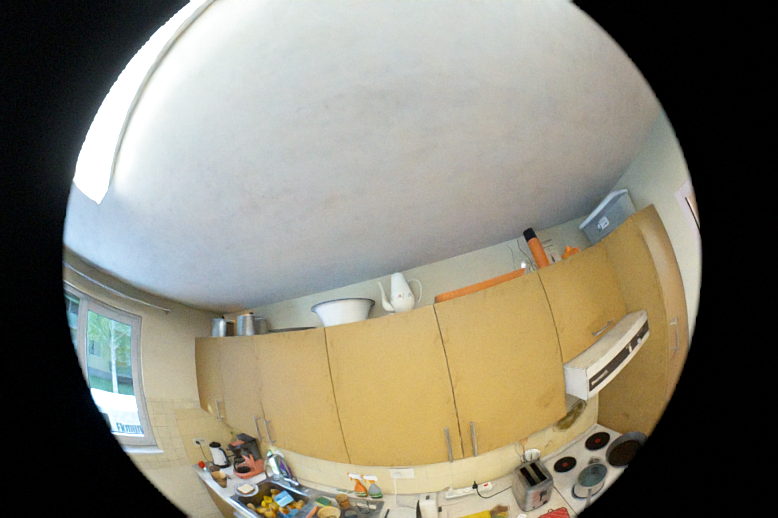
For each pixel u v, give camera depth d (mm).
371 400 574
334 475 649
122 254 266
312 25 104
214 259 573
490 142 356
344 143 329
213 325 1010
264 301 1187
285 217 490
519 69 166
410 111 282
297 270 824
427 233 736
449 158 403
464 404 485
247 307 1275
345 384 621
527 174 464
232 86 146
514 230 855
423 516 273
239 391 709
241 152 270
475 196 556
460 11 85
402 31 134
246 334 928
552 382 399
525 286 576
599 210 505
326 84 208
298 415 601
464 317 608
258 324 1018
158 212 268
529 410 389
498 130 321
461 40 140
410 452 449
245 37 79
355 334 692
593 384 240
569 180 484
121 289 378
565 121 248
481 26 104
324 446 518
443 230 735
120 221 172
